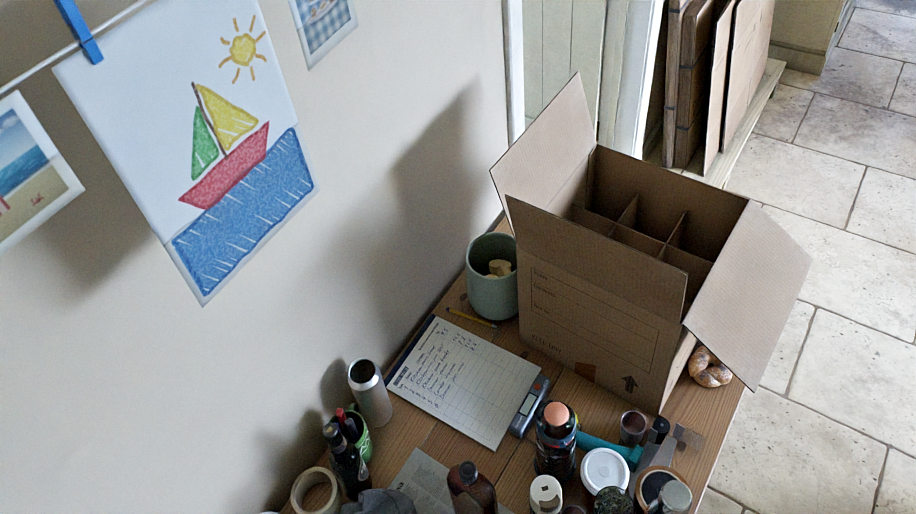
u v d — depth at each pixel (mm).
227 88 643
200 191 658
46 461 789
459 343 1437
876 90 2983
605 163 1371
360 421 1271
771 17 2836
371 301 1306
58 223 697
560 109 1234
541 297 1257
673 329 1063
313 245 1083
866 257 2396
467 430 1300
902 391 2051
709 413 1265
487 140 1493
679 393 1300
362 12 985
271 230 769
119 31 530
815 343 2198
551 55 2526
